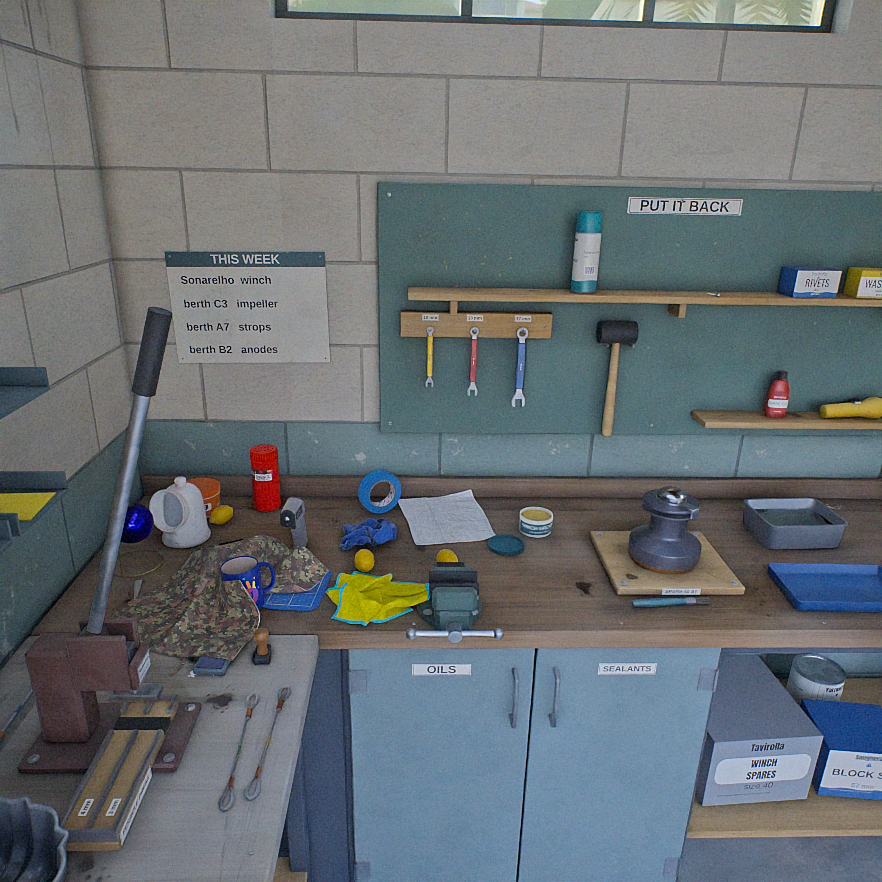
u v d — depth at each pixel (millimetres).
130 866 993
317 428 2077
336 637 1508
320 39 1719
